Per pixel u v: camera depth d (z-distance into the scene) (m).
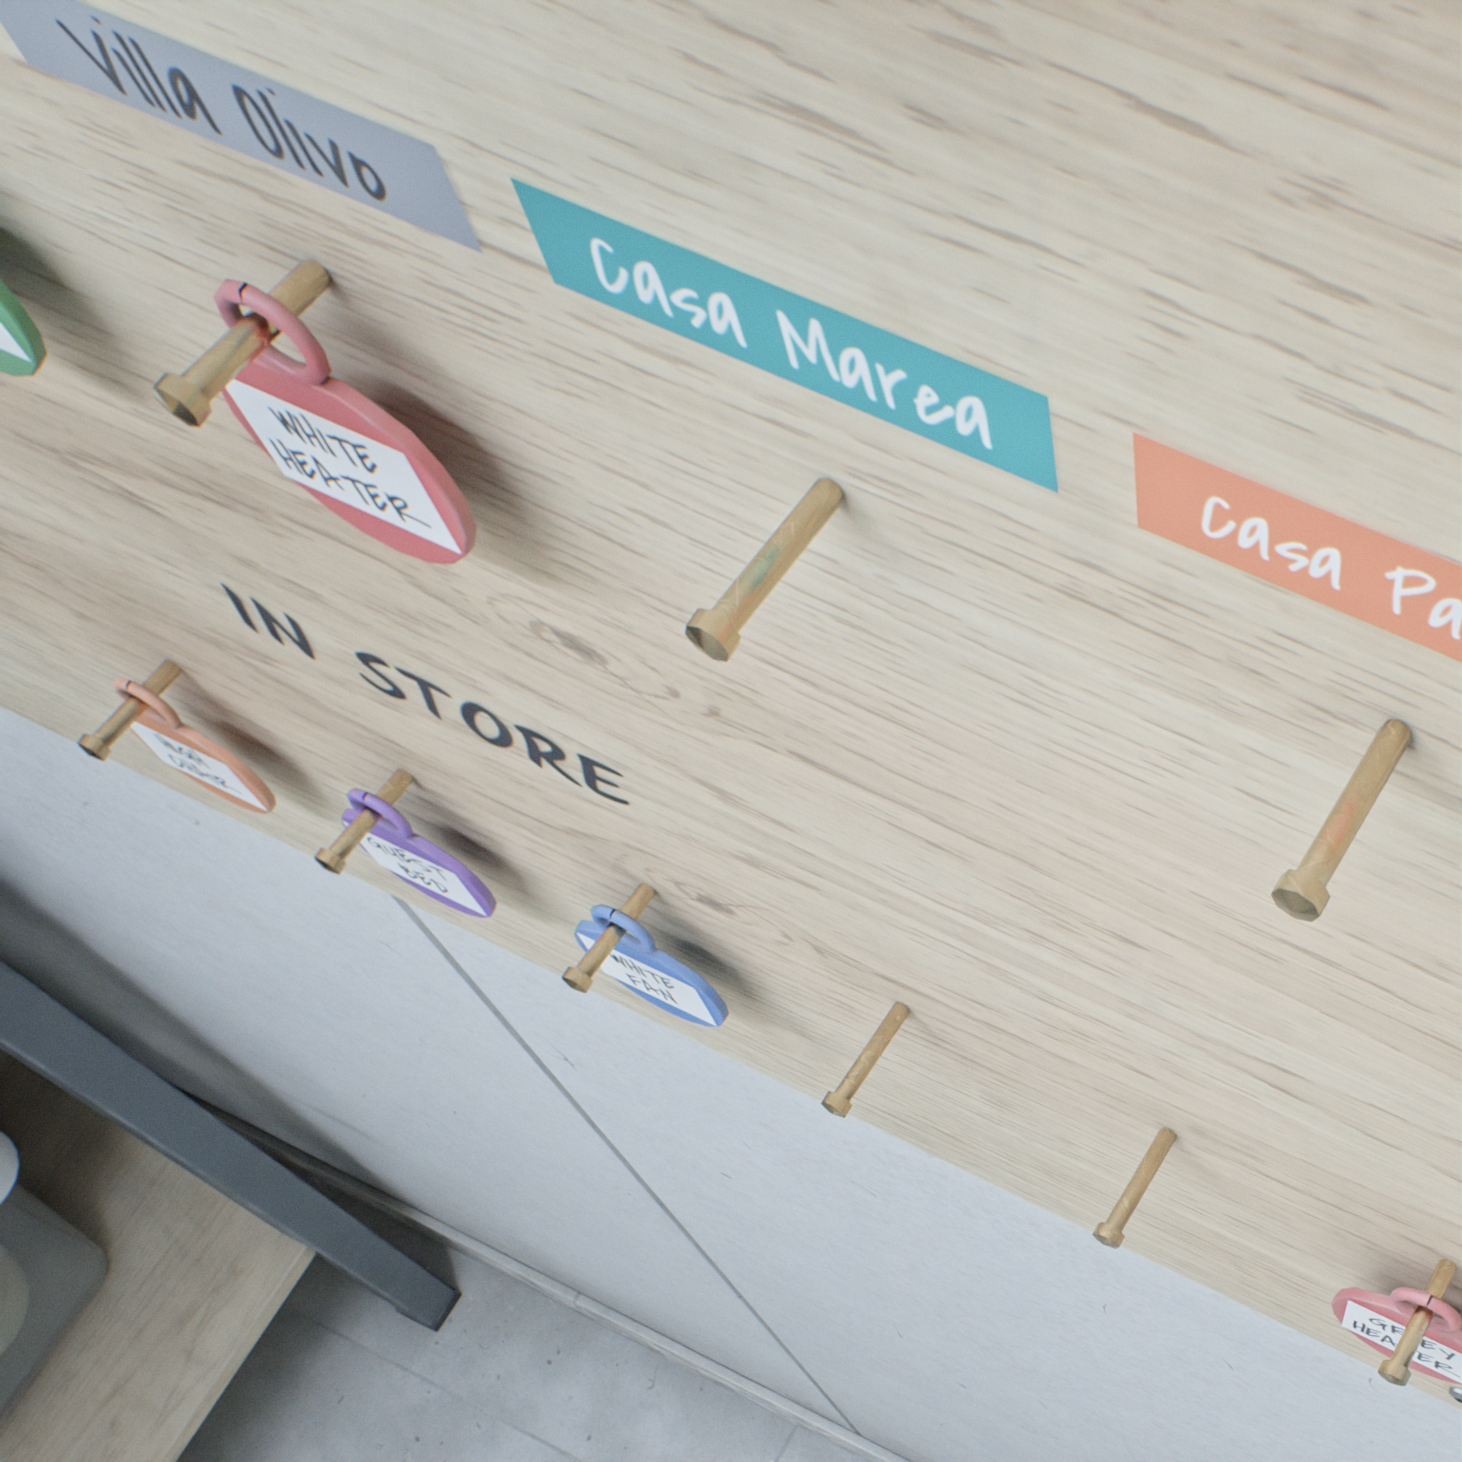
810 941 0.422
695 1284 1.121
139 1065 1.092
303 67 0.224
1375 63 0.155
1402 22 0.151
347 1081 1.052
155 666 0.471
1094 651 0.257
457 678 0.380
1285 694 0.244
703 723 0.341
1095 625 0.251
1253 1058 0.360
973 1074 0.452
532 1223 1.231
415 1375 1.538
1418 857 0.265
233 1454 1.520
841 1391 1.251
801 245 0.210
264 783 0.479
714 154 0.204
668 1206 0.915
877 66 0.181
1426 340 0.179
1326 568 0.216
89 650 0.486
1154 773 0.279
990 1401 0.984
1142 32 0.164
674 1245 1.020
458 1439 1.521
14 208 0.290
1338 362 0.187
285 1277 1.336
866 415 0.233
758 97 0.193
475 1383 1.535
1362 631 0.225
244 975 0.899
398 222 0.244
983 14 0.170
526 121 0.214
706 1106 0.680
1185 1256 0.507
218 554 0.381
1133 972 0.350
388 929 0.668
